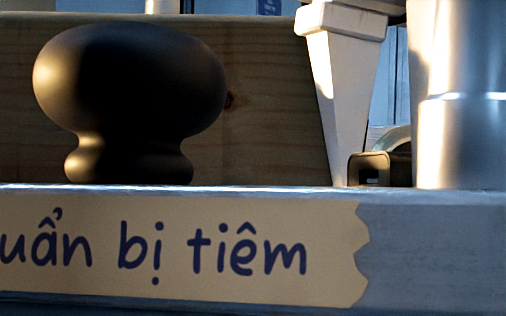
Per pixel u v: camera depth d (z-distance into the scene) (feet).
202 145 1.868
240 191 0.956
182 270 0.972
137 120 1.258
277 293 0.942
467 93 0.934
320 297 0.928
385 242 0.909
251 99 1.859
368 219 0.914
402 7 1.768
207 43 1.859
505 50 0.936
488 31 0.934
